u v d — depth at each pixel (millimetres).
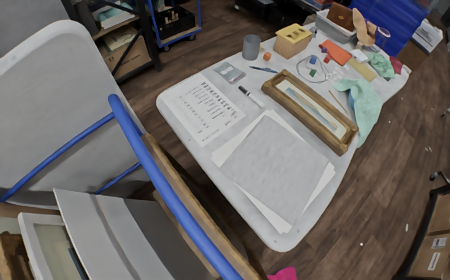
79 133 456
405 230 1152
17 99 242
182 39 2098
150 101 1638
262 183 586
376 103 689
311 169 614
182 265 745
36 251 271
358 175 1390
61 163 481
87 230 431
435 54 2853
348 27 1026
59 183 541
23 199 431
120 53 1445
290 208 551
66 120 386
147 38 1439
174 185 522
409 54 1436
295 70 853
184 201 503
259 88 782
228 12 2474
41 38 213
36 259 257
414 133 1642
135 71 1624
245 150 636
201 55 1958
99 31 1193
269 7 2025
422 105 1886
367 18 1224
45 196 523
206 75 804
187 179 962
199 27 1953
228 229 972
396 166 1439
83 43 281
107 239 480
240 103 739
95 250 403
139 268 503
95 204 548
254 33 2221
